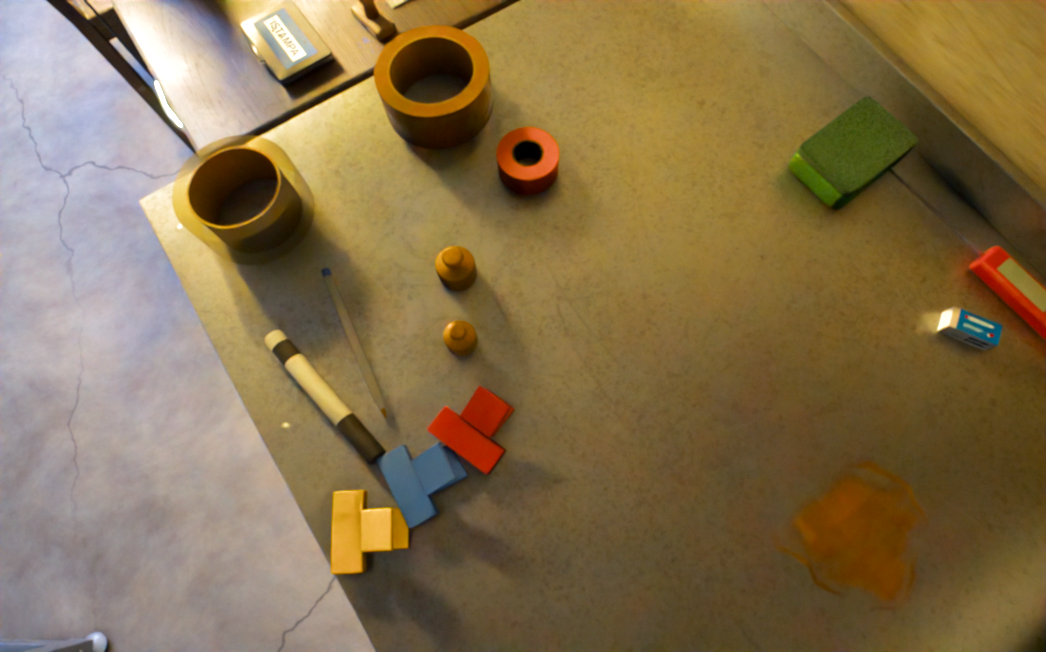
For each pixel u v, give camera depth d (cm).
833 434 46.9
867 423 47.2
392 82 53.4
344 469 46.4
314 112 56.8
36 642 110.1
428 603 43.3
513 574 43.9
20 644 108.7
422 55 55.4
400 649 42.4
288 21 71.1
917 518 44.9
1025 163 48.3
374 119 56.5
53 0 106.5
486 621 42.9
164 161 154.3
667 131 55.9
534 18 60.2
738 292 50.8
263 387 48.4
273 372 48.8
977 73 47.6
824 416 47.4
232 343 49.6
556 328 49.9
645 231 52.6
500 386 48.3
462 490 45.8
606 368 48.8
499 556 44.3
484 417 45.4
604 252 52.0
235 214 53.4
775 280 51.1
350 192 54.0
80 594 121.7
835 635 42.4
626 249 52.1
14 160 154.8
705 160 54.9
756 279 51.1
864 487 45.6
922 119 52.6
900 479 45.8
